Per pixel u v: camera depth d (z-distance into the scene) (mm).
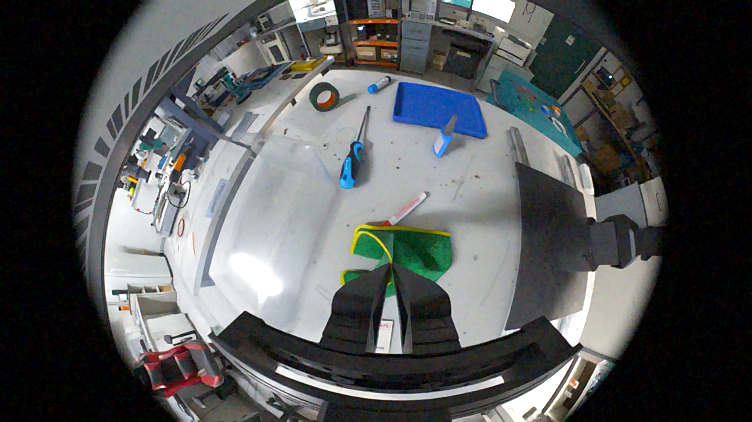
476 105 338
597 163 763
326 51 1789
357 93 405
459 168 294
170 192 345
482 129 313
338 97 364
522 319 140
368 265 250
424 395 131
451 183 285
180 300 841
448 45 1396
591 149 835
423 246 249
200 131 371
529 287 161
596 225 85
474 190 275
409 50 1326
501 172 281
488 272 217
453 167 296
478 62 1371
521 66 857
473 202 267
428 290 60
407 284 71
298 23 1193
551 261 158
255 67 1796
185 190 405
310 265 257
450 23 817
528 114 345
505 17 573
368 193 294
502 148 301
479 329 178
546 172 264
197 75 1088
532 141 301
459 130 312
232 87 459
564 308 112
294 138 366
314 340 202
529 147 296
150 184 778
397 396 138
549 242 173
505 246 228
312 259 261
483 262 226
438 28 1185
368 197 292
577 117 873
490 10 603
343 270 250
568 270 126
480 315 189
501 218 248
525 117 364
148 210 768
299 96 1703
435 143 298
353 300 56
